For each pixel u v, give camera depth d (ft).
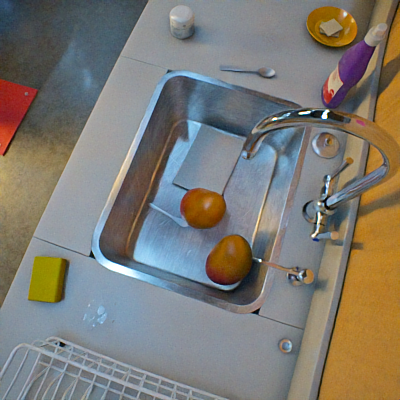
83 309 1.992
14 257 4.971
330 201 1.849
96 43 6.145
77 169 2.254
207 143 2.947
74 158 2.277
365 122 1.079
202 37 2.593
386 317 1.293
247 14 2.673
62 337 1.941
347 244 1.839
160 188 2.873
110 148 2.303
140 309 1.998
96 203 2.186
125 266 2.080
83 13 6.362
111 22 6.299
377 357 1.270
